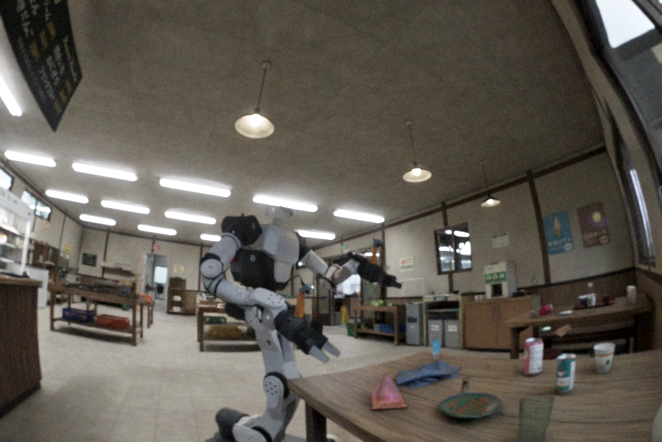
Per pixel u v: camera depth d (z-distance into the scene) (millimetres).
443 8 1317
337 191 4465
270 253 1142
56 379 1092
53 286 2371
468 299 3941
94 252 6648
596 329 1570
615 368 399
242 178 3887
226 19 1385
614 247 2204
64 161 2780
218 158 3256
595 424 233
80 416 830
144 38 1360
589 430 227
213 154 3148
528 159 3197
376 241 1206
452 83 2010
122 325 3250
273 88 2115
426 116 2496
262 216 5841
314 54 1773
